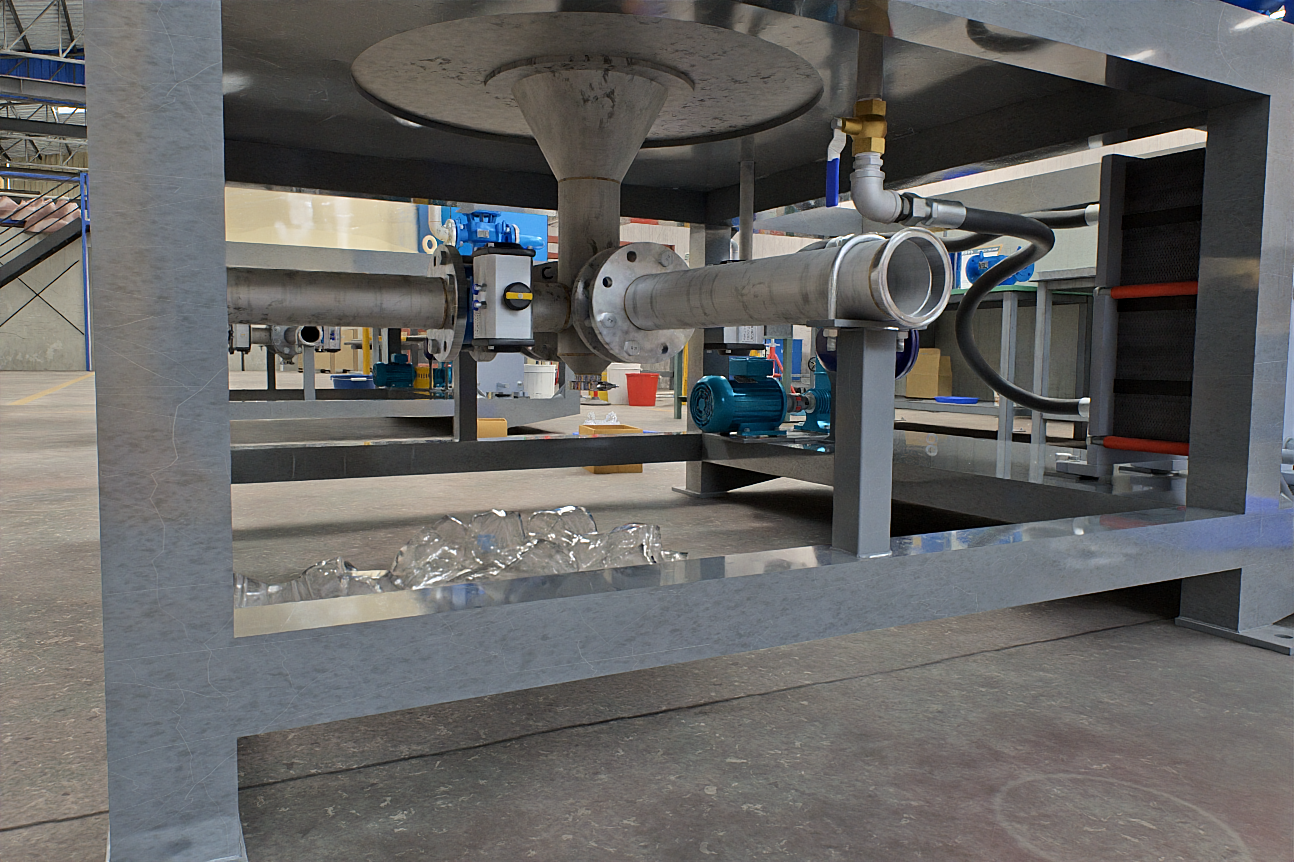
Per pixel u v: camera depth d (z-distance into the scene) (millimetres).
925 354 5437
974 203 2516
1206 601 1409
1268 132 1315
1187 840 795
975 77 1537
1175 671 1229
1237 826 820
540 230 5169
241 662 719
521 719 1042
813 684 1165
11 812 820
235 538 2038
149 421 678
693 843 781
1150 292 1619
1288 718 1071
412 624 781
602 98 1567
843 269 1018
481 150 2127
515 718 1045
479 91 1708
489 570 1762
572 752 957
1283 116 1330
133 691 685
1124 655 1294
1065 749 978
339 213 4372
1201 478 1411
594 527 2217
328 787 874
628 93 1578
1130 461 1752
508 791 870
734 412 2412
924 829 808
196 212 683
